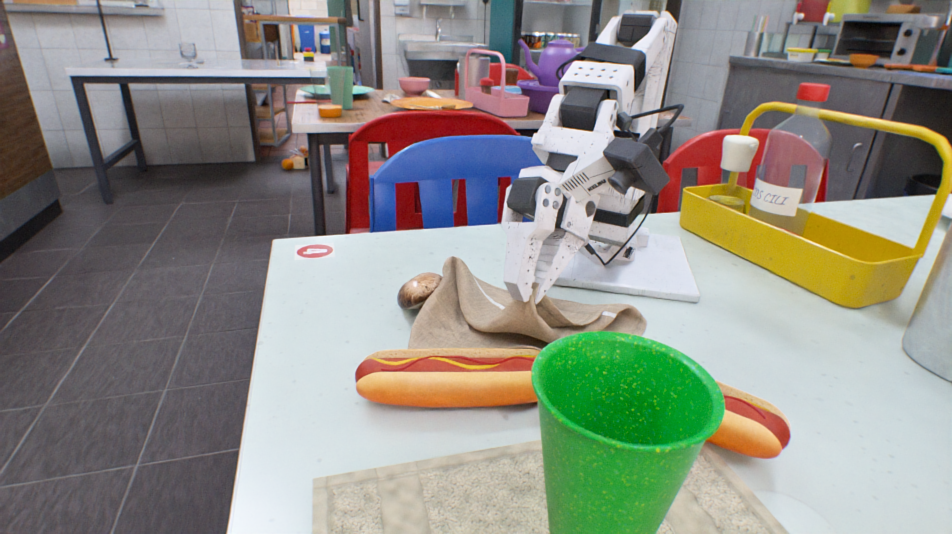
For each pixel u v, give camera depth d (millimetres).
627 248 582
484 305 502
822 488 328
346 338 463
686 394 256
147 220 2766
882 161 2391
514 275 401
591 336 275
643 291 552
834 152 2504
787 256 594
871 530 301
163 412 1455
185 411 1462
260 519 294
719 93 4056
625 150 359
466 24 3957
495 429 366
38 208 2560
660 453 207
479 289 519
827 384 427
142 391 1531
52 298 1996
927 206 895
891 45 2699
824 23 2790
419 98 1702
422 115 1112
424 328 458
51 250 2386
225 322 1889
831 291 552
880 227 786
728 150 680
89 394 1511
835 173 2509
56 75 3384
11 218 2331
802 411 395
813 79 2576
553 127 421
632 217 561
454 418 375
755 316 525
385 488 312
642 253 634
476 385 367
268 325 477
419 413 378
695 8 4224
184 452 1327
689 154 1021
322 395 392
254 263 2341
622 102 425
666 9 4489
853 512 312
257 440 348
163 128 3681
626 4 5334
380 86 3957
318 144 1428
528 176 406
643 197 568
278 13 12290
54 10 3192
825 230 647
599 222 578
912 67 2348
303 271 579
